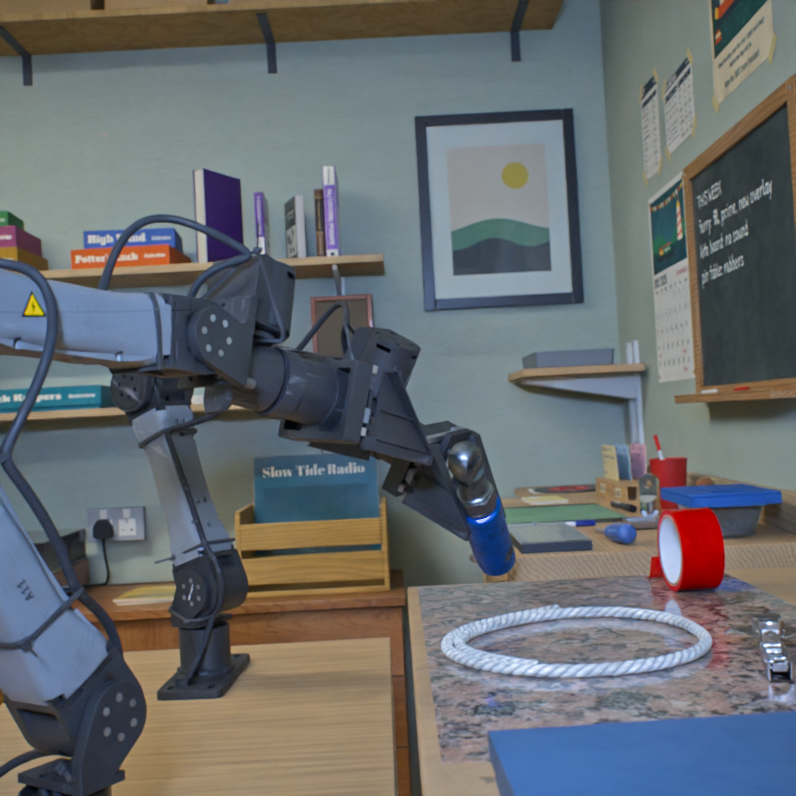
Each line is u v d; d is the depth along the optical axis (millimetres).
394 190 2837
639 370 2501
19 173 2835
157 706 1181
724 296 1891
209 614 1262
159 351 785
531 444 2819
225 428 2817
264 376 887
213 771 948
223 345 831
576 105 2846
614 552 1467
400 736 2387
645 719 676
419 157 2815
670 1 2171
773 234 1637
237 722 1101
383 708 1125
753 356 1756
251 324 860
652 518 1773
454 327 2827
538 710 708
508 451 2818
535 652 879
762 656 798
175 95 2842
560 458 2818
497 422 2820
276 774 931
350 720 1087
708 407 2056
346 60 2847
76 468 2812
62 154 2837
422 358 2825
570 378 2614
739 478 1892
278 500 2679
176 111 2841
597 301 2831
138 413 1321
